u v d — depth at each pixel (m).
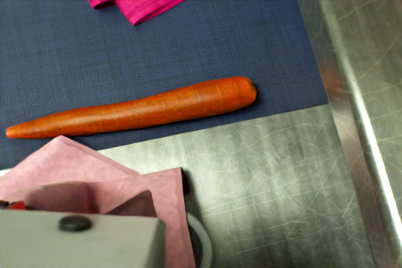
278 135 0.382
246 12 0.403
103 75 0.385
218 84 0.358
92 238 0.098
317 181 0.374
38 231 0.100
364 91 0.163
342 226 0.367
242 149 0.378
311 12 0.180
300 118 0.386
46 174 0.358
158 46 0.393
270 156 0.377
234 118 0.381
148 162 0.372
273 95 0.387
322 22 0.172
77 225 0.100
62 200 0.243
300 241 0.363
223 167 0.374
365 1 0.171
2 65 0.383
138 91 0.383
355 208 0.371
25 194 0.200
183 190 0.361
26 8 0.396
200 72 0.389
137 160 0.372
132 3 0.390
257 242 0.362
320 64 0.183
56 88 0.381
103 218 0.108
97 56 0.388
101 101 0.380
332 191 0.373
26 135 0.357
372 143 0.159
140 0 0.391
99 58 0.388
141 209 0.194
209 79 0.388
